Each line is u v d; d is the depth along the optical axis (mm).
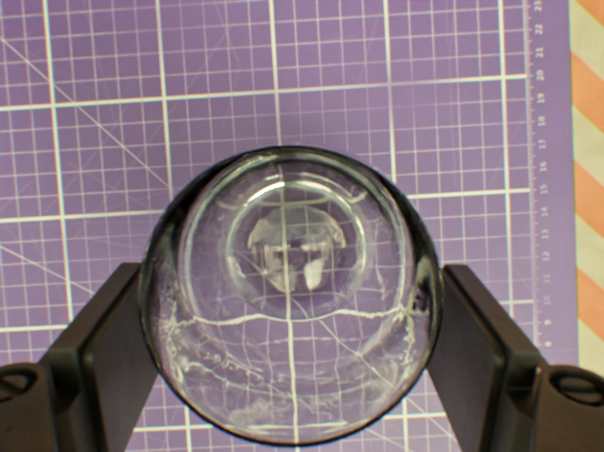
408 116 206
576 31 205
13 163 209
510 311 210
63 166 209
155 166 209
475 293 100
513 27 203
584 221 209
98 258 211
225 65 206
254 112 207
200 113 207
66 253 211
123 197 209
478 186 207
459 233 208
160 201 209
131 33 206
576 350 210
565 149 206
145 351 111
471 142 206
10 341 214
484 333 88
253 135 207
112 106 207
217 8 204
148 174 209
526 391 82
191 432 215
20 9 206
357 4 204
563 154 206
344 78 205
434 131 206
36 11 206
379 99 206
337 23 204
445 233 208
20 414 69
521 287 209
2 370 79
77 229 210
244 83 206
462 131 206
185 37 205
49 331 213
